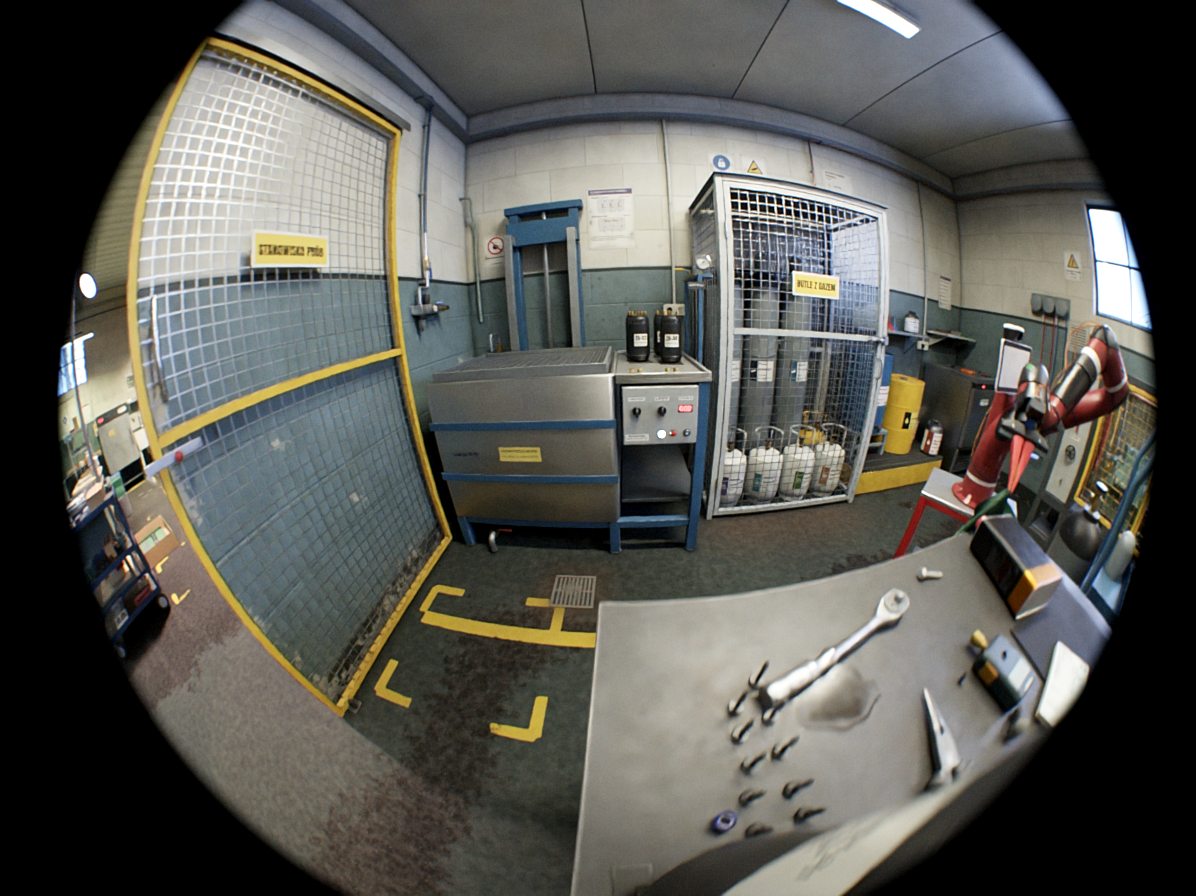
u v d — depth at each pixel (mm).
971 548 292
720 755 170
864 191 1617
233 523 451
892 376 1980
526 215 1821
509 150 1720
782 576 1290
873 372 1467
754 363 1879
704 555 1515
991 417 535
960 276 1685
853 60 691
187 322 303
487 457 1425
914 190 1509
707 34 866
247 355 539
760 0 511
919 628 221
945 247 1627
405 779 416
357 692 674
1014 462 270
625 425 1336
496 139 1686
